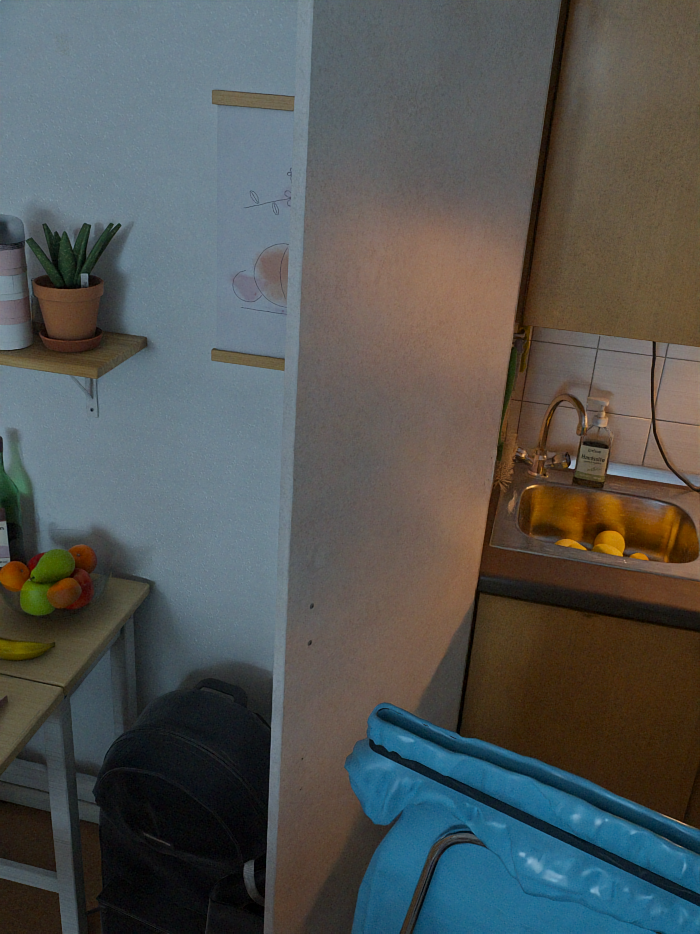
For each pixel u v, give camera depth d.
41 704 1.590
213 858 1.733
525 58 1.339
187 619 1.995
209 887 1.800
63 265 1.589
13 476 1.952
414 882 1.170
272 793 1.464
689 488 2.219
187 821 1.714
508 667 1.894
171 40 1.523
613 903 1.015
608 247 1.750
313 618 1.372
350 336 1.225
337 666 1.471
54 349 1.636
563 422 2.253
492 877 1.119
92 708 2.166
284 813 1.488
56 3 1.543
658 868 0.983
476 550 1.735
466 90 1.252
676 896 0.986
